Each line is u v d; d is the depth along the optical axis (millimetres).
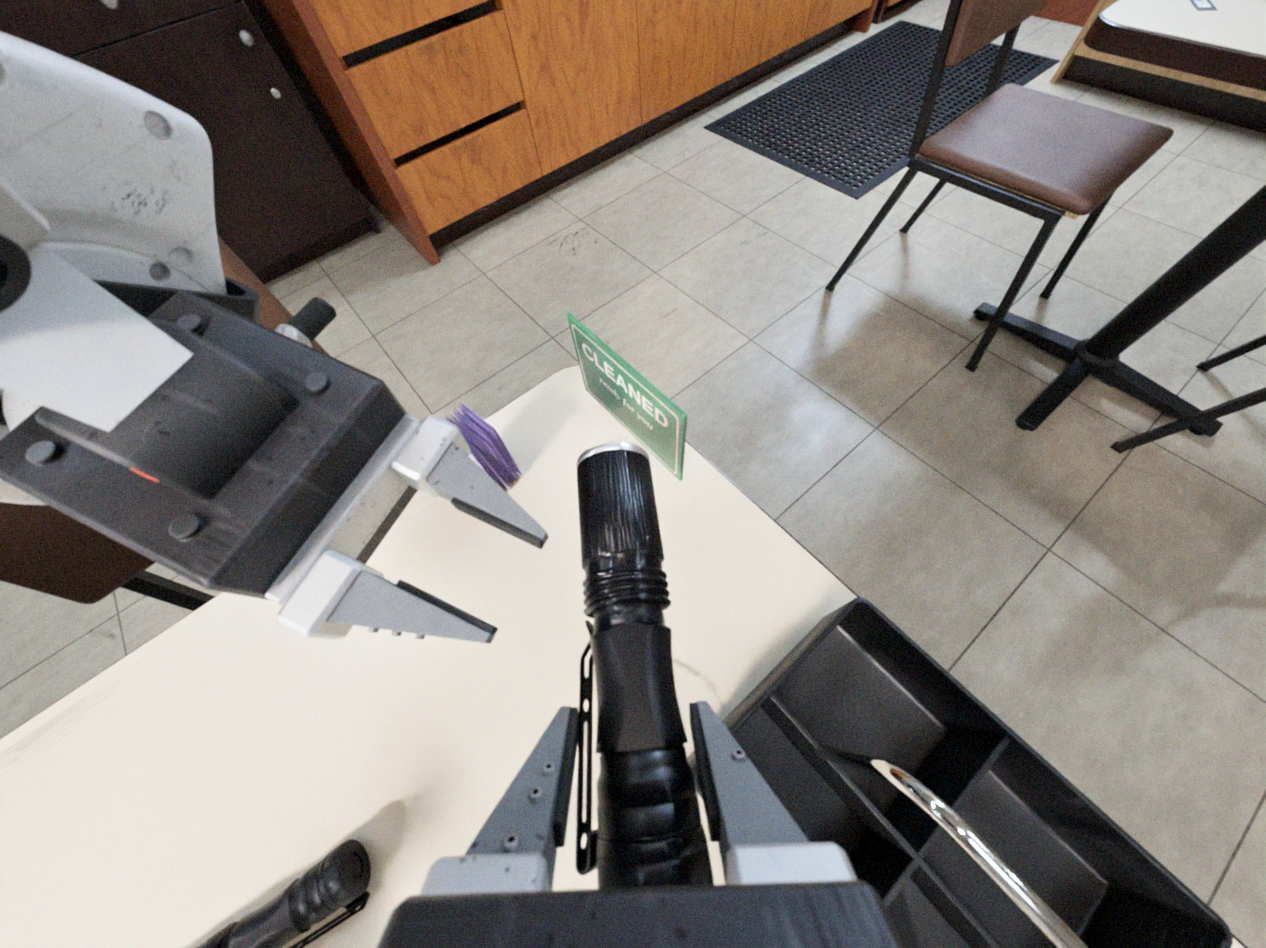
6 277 73
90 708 295
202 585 100
